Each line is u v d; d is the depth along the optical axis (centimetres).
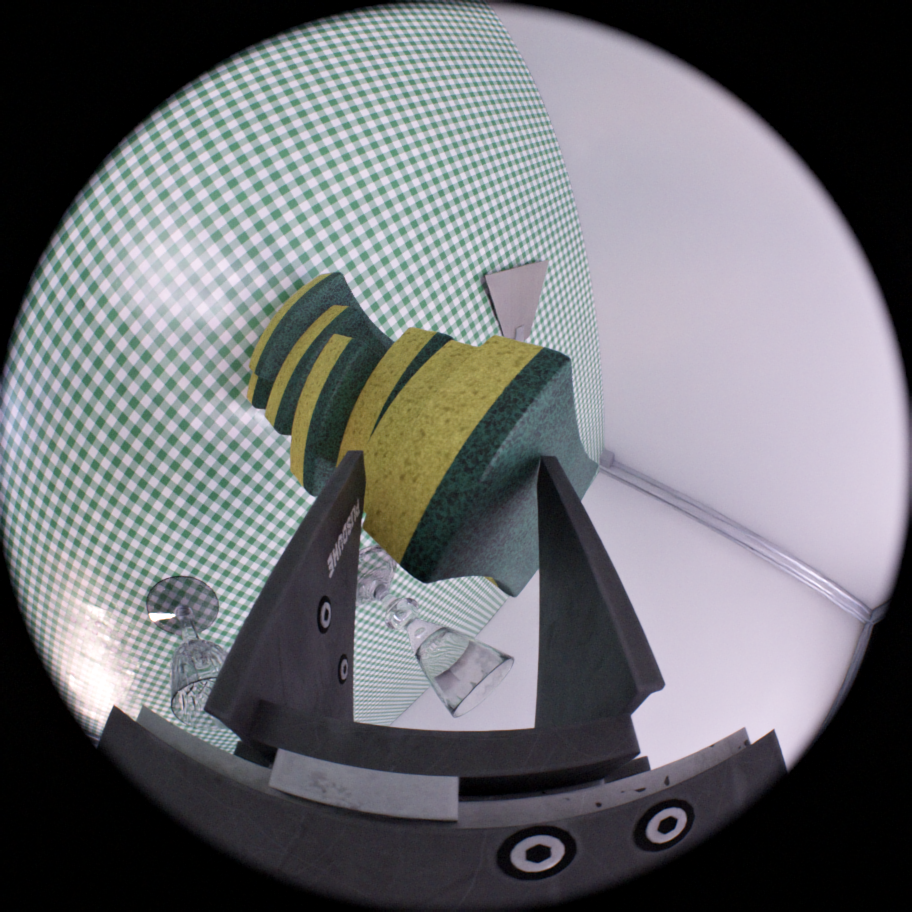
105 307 10.6
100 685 13.5
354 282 22.5
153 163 7.8
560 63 16.4
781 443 36.4
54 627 9.7
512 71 18.7
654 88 13.4
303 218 17.5
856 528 26.6
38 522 9.3
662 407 53.7
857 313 13.4
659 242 31.6
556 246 36.2
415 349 13.6
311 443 14.1
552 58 16.1
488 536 9.6
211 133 9.4
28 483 8.3
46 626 8.8
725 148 14.4
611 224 34.4
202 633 23.1
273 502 25.0
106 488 14.2
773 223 17.1
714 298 31.5
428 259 25.8
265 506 24.6
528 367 9.0
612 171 27.5
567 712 5.5
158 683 19.6
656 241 31.8
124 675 16.3
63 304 7.8
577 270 41.2
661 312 39.9
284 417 15.1
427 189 22.3
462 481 8.2
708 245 26.6
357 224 20.3
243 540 24.1
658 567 62.5
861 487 23.4
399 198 21.3
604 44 10.6
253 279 17.4
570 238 37.4
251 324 18.7
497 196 27.1
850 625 28.1
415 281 26.0
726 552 57.1
